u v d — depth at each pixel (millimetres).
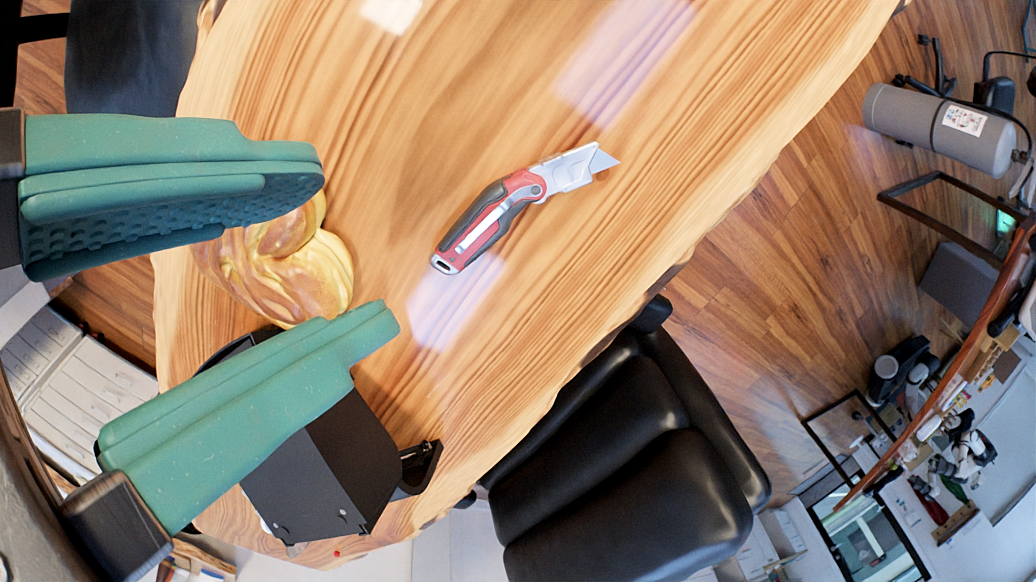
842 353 1900
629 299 342
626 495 418
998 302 665
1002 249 1683
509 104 236
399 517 549
